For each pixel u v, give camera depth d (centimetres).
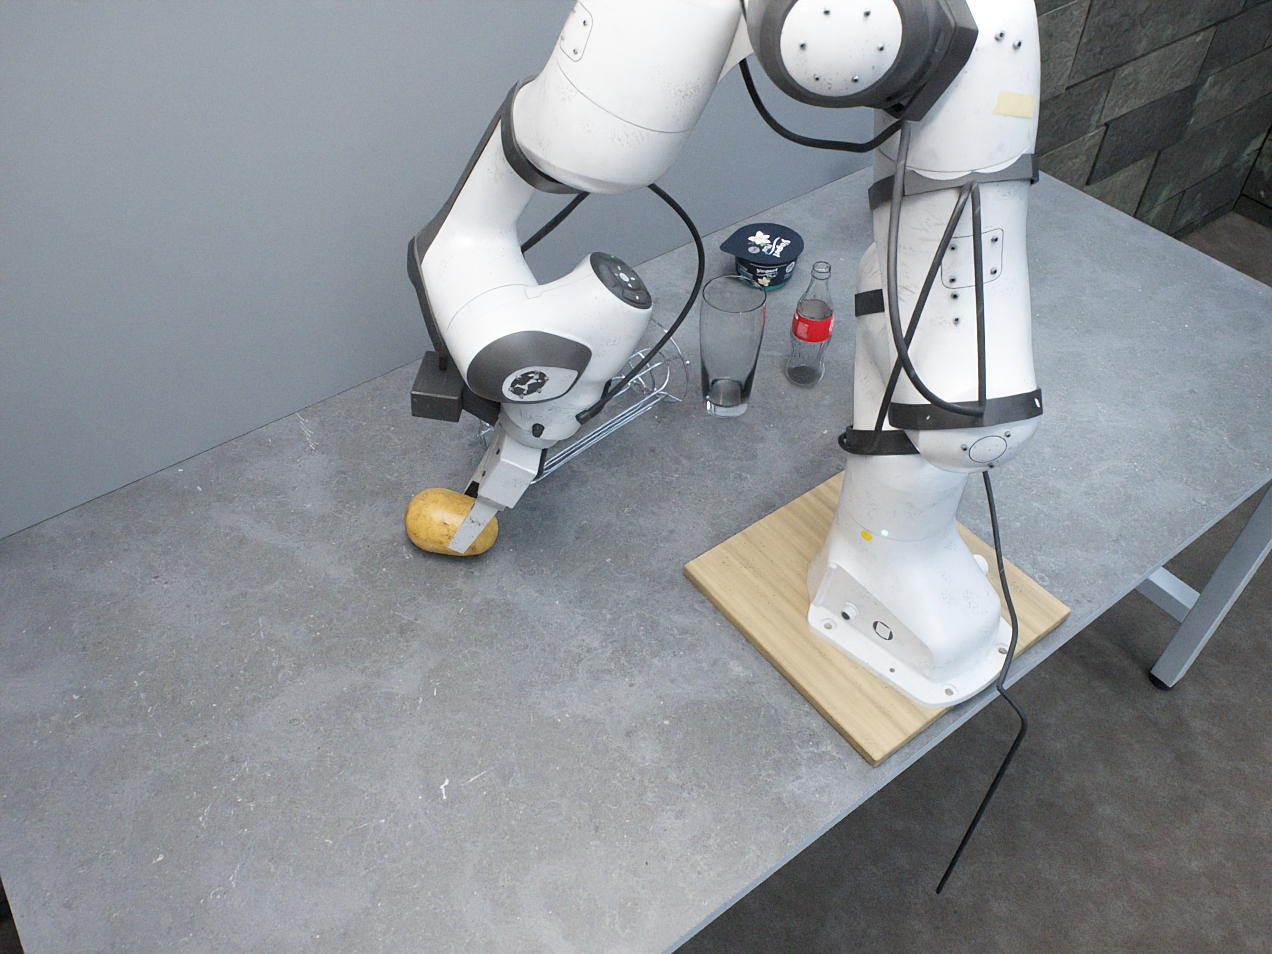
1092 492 121.4
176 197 105.9
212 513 119.4
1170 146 261.0
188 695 102.4
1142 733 188.5
